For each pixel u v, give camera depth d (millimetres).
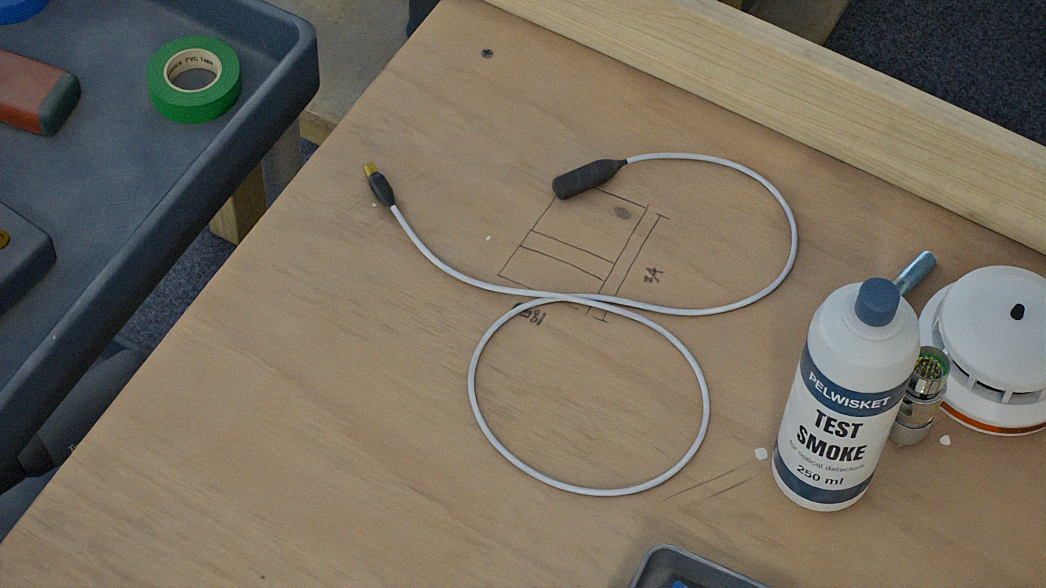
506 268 1056
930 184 1084
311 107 1879
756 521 969
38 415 1150
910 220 1088
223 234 2164
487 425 996
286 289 1041
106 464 971
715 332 1037
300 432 988
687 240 1073
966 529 971
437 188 1086
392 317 1033
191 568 939
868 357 860
